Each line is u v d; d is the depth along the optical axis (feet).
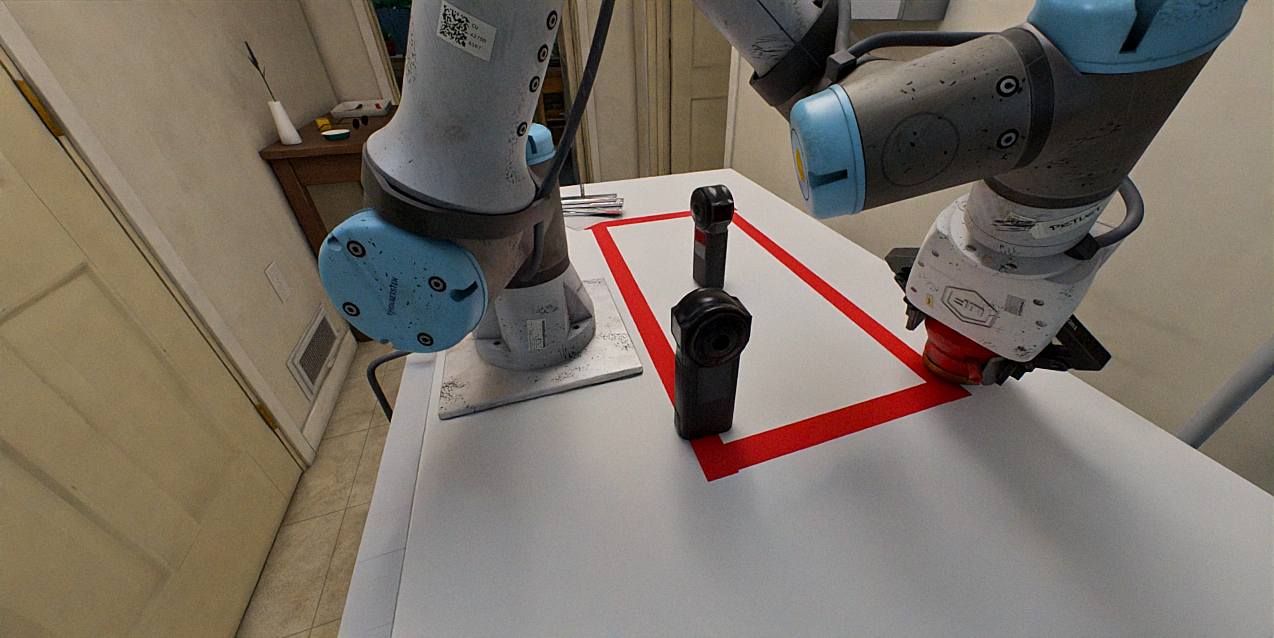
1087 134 0.600
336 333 5.447
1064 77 0.565
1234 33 1.577
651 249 2.156
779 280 1.890
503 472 1.092
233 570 3.241
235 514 3.362
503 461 1.119
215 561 3.100
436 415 1.252
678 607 0.837
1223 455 1.802
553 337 1.347
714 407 1.115
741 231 2.334
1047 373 1.384
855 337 1.547
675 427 1.209
